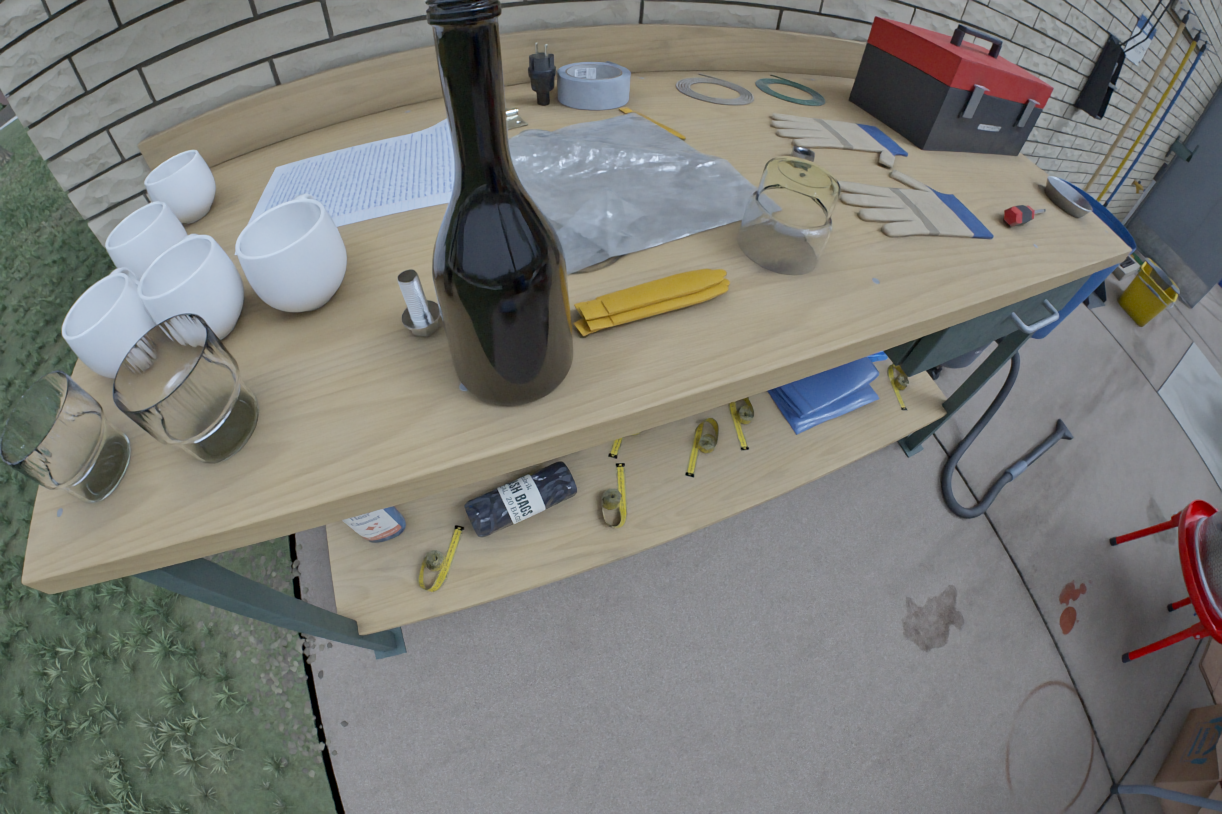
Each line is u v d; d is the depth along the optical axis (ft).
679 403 1.113
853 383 3.587
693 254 1.385
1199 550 2.179
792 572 3.601
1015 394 4.685
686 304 1.211
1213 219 5.173
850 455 3.418
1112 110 3.767
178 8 1.249
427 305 1.137
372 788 2.580
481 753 2.808
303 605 2.088
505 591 2.851
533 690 3.095
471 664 3.187
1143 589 3.099
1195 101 3.987
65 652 2.629
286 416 1.041
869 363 3.639
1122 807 1.852
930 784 2.479
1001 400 3.967
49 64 1.055
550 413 1.059
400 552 2.966
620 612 3.445
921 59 1.794
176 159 1.470
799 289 1.314
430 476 0.988
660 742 2.878
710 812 2.559
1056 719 2.562
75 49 1.092
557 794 2.655
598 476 3.320
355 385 1.096
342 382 1.101
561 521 3.129
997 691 2.831
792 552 3.700
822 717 2.914
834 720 2.891
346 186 1.640
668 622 3.398
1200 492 3.698
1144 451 4.158
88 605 2.920
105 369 0.961
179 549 0.864
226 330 1.146
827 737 2.820
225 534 0.885
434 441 1.014
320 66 1.814
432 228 1.454
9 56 0.888
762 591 3.520
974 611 3.276
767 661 3.198
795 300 1.286
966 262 1.471
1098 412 4.543
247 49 1.574
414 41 1.906
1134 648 2.752
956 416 4.488
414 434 1.023
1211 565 1.988
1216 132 4.289
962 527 3.751
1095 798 2.002
